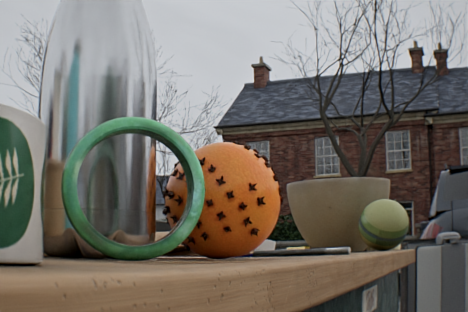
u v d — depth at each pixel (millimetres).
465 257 2518
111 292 144
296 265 305
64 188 315
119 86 386
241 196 418
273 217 435
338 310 550
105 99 382
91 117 378
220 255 434
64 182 315
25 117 172
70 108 381
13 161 165
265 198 426
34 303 117
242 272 230
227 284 214
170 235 318
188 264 268
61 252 369
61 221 367
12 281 114
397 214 950
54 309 123
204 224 420
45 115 390
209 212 418
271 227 438
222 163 428
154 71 413
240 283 226
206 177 424
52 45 400
